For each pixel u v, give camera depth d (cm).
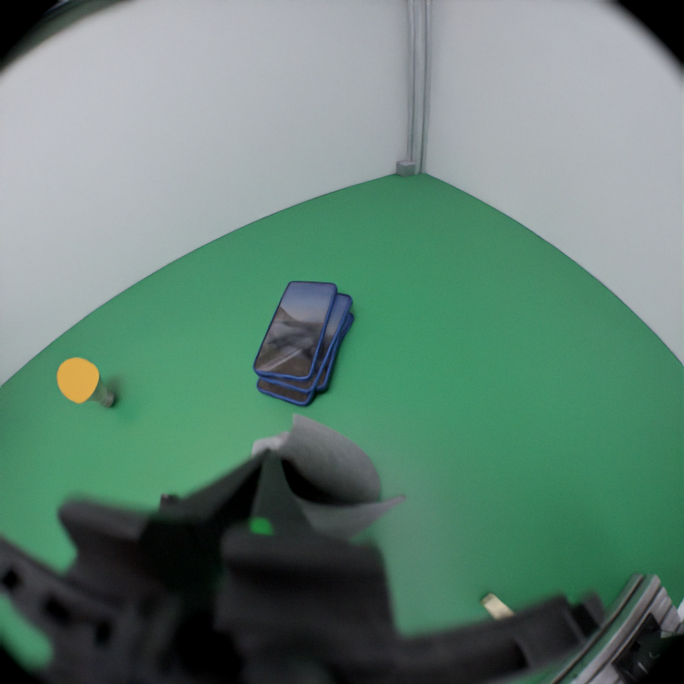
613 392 28.5
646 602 10.9
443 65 40.3
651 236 26.6
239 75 33.5
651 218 25.2
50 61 13.7
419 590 20.6
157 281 50.8
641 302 33.2
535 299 38.8
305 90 41.1
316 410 32.5
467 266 44.0
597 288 39.3
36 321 40.6
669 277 26.2
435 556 22.4
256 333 39.8
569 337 34.3
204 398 34.6
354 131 53.1
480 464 26.9
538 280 41.1
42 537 22.8
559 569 18.8
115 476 28.9
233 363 37.3
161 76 26.9
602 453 24.6
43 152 23.3
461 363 34.0
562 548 20.0
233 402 34.0
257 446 26.5
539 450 26.6
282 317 34.5
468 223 51.5
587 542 19.5
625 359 30.8
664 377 27.8
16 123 16.6
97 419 33.9
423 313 39.0
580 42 16.8
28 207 27.1
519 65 28.3
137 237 45.6
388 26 34.6
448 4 27.4
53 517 24.8
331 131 50.8
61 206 31.6
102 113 25.8
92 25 13.6
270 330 33.6
